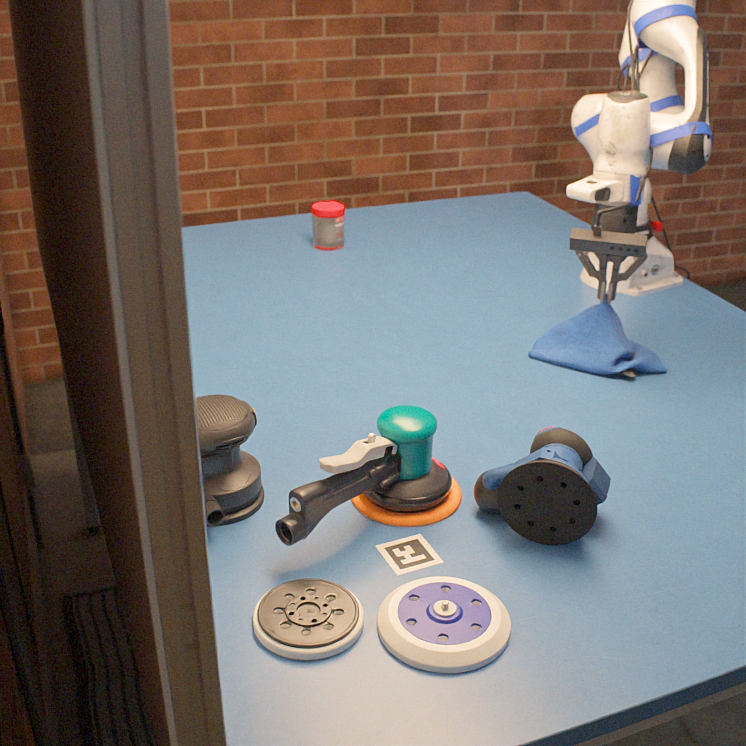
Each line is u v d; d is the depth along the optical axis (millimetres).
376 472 1190
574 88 3506
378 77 3231
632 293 1931
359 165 3353
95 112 506
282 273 2020
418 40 3220
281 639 1011
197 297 1899
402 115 3324
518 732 918
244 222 2327
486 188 3568
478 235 2256
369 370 1619
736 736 1904
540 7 3315
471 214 2403
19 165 2951
